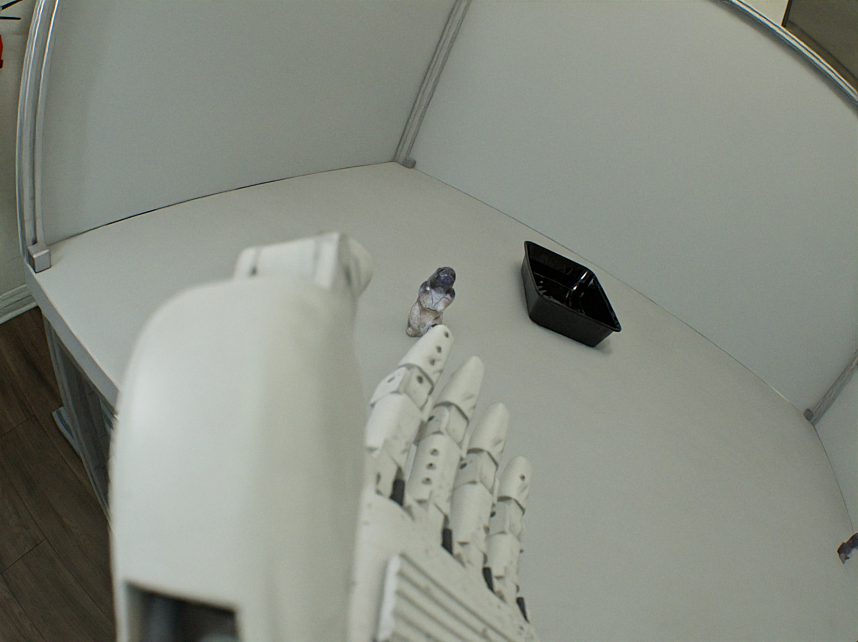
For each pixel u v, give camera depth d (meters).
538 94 0.703
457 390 0.154
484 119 0.765
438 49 0.724
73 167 0.280
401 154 0.849
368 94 0.638
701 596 0.233
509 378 0.384
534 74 0.690
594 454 0.337
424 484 0.113
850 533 0.352
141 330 0.271
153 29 0.268
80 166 0.287
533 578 0.224
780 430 0.531
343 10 0.462
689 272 0.699
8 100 0.694
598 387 0.426
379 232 0.540
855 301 0.526
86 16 0.200
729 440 0.439
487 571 0.106
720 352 0.695
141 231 0.364
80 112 0.256
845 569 0.281
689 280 0.704
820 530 0.339
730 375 0.622
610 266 0.768
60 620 0.512
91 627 0.546
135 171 0.351
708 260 0.674
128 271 0.313
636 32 0.573
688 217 0.665
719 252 0.658
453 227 0.649
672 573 0.249
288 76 0.465
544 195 0.775
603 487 0.307
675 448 0.384
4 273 0.971
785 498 0.375
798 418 0.617
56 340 0.304
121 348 0.250
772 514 0.341
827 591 0.246
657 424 0.409
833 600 0.234
